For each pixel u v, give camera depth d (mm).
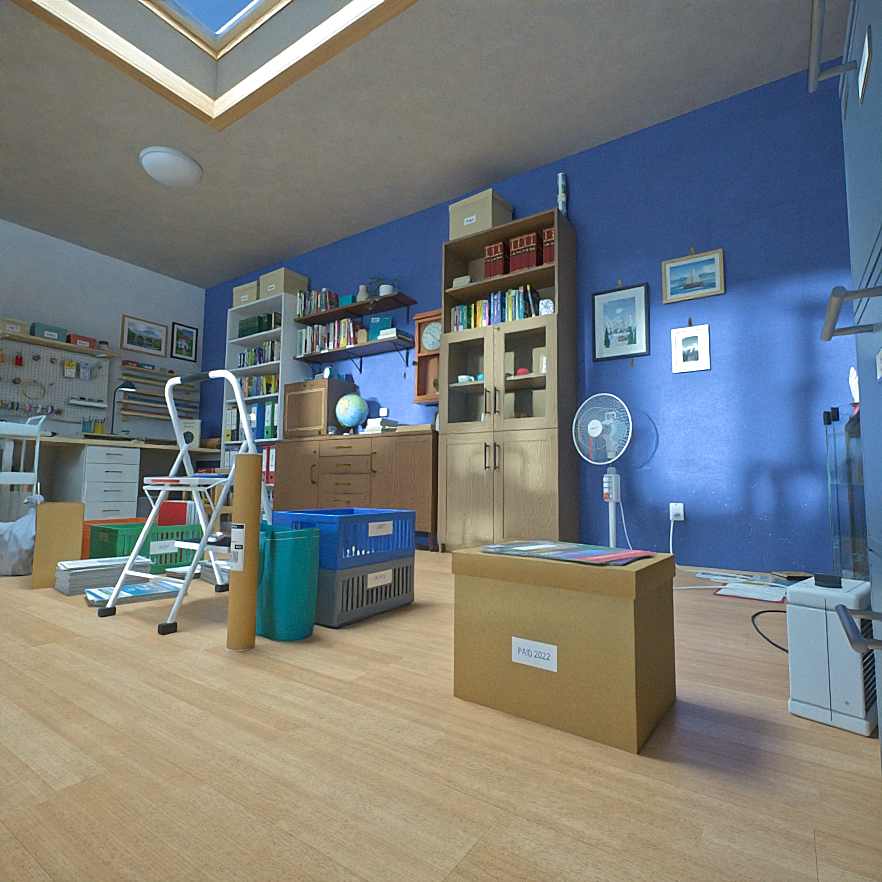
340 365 4298
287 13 2629
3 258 4137
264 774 740
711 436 2678
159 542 2336
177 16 2754
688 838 616
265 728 880
